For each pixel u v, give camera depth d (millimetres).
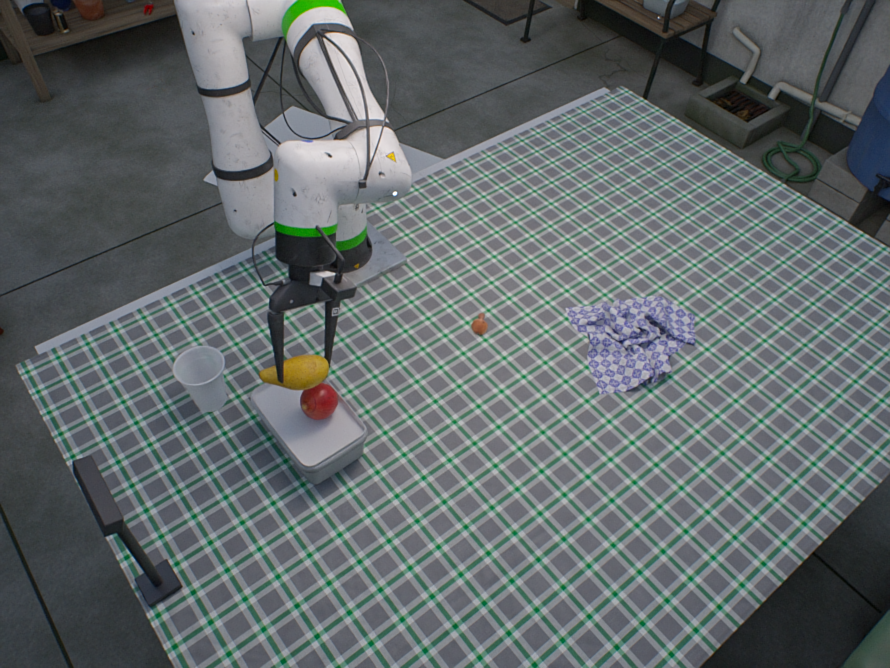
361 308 1700
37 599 2147
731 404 1562
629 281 1788
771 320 1722
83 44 4138
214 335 1632
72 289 2938
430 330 1664
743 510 1402
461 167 2055
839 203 3217
